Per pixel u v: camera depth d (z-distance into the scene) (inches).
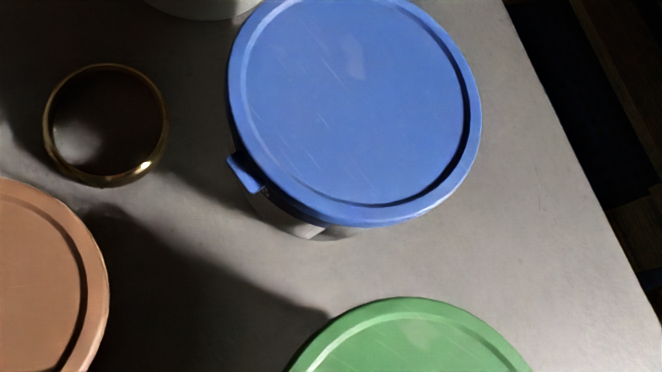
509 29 14.53
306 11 9.30
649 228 31.40
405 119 9.11
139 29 11.63
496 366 8.08
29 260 7.45
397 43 9.60
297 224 9.71
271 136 8.34
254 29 8.82
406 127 9.06
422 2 14.03
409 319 7.95
